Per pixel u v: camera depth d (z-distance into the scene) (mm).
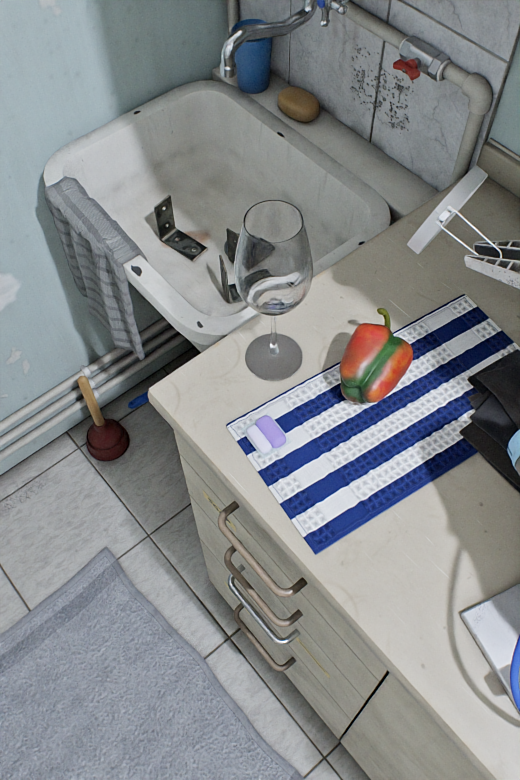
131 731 1450
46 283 1433
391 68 1066
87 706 1476
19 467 1775
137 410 1856
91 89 1202
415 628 699
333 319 900
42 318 1493
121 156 1253
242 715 1460
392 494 770
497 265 651
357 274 938
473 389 839
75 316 1557
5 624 1574
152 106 1252
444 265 944
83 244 1142
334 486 776
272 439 790
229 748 1430
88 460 1785
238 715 1461
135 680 1500
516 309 903
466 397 833
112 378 1779
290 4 1164
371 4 1027
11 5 1022
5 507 1720
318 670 1109
